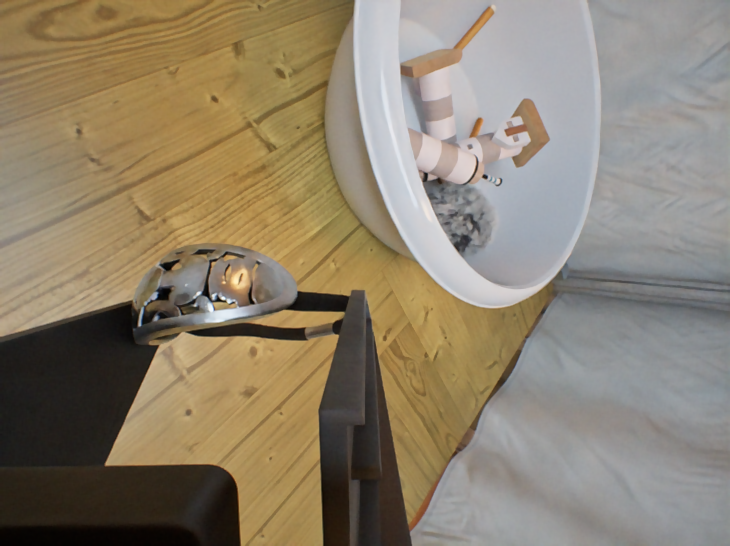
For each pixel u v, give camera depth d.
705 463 0.377
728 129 0.408
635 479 0.395
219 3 0.263
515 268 0.370
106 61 0.223
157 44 0.240
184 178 0.257
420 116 0.406
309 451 0.347
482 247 0.376
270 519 0.325
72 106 0.215
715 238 0.477
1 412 0.058
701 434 0.409
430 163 0.319
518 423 0.508
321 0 0.317
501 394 0.567
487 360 0.549
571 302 0.661
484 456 0.504
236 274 0.077
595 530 0.375
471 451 0.517
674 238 0.512
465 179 0.340
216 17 0.262
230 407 0.292
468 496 0.459
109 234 0.231
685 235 0.499
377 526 0.060
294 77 0.306
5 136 0.198
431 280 0.447
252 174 0.289
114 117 0.228
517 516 0.414
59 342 0.069
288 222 0.313
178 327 0.073
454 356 0.492
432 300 0.451
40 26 0.203
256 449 0.310
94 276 0.228
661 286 0.550
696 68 0.394
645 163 0.477
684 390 0.450
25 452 0.061
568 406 0.504
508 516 0.419
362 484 0.070
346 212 0.353
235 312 0.074
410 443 0.445
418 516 1.661
